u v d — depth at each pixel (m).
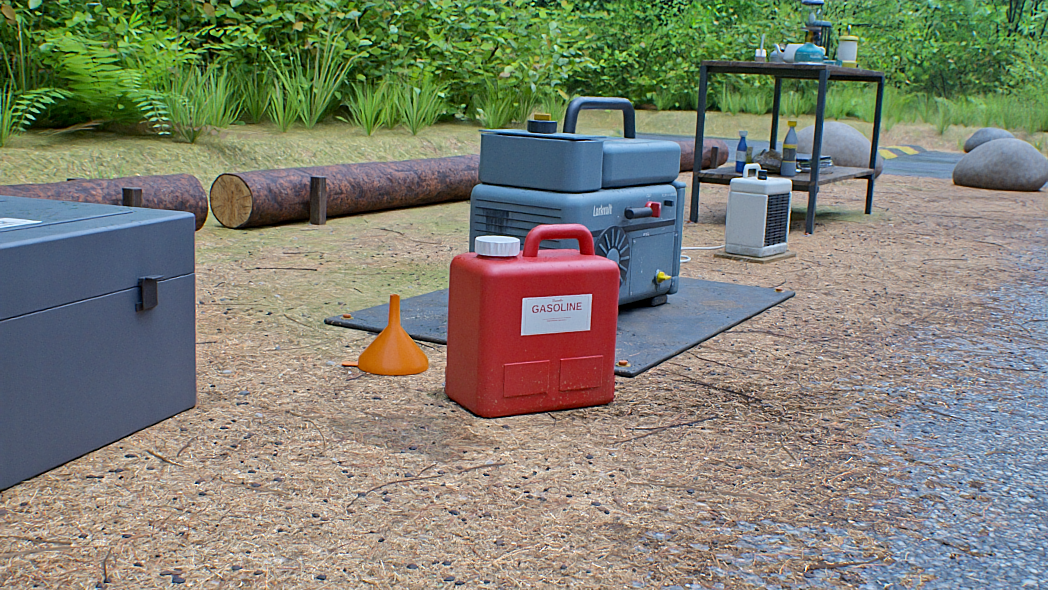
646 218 2.537
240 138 4.369
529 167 2.358
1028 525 1.418
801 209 5.135
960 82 17.769
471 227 2.457
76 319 1.472
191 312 1.717
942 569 1.274
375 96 5.527
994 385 2.111
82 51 4.038
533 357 1.774
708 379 2.058
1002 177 6.738
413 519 1.347
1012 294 3.119
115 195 3.196
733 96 13.235
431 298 2.636
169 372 1.678
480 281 1.729
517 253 1.780
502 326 1.737
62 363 1.454
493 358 1.741
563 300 1.781
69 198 3.065
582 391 1.831
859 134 7.249
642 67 14.134
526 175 2.365
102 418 1.542
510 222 2.390
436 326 2.343
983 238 4.340
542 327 1.772
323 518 1.335
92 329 1.504
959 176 6.970
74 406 1.485
